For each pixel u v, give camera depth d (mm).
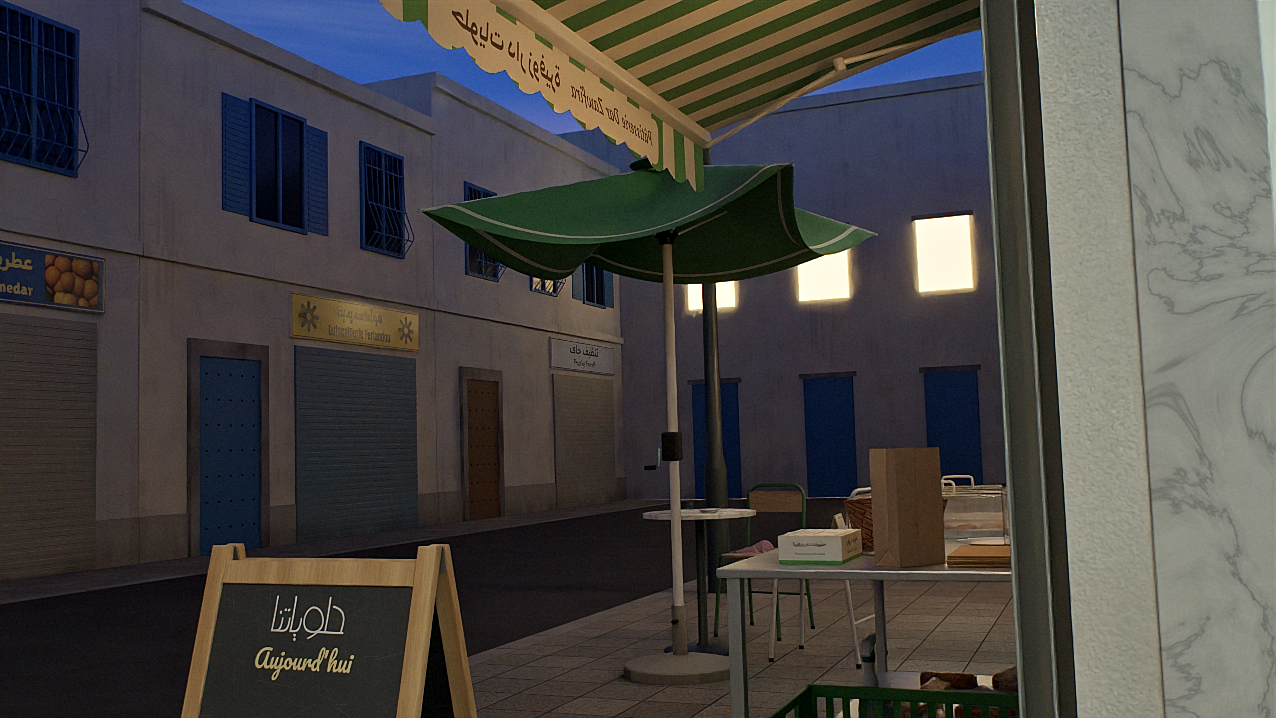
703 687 5159
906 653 5841
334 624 2157
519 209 5301
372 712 2068
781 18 3840
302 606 2197
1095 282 1442
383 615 2123
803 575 2408
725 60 4058
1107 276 1437
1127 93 1437
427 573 2110
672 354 5594
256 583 2250
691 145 4608
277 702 2150
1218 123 1396
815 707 2883
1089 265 1446
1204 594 1370
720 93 4345
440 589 2169
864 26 4082
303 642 2170
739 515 5932
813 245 5669
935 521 2439
